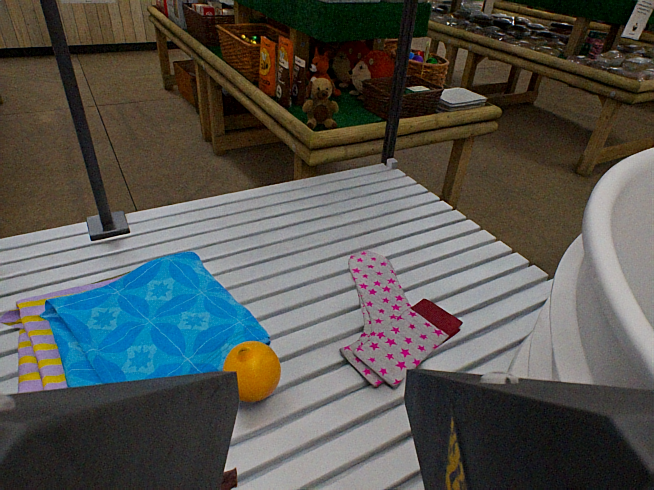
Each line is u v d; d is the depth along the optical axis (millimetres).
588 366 132
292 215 818
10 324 530
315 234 772
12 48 4429
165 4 3368
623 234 212
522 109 4145
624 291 113
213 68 2510
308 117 1773
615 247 214
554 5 3135
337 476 447
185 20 3094
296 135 1715
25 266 656
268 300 631
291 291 649
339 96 2117
